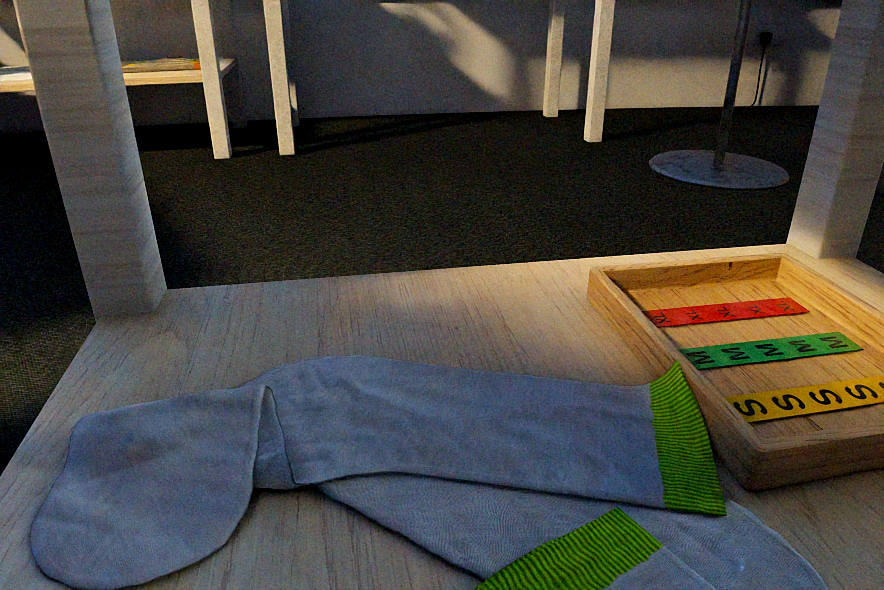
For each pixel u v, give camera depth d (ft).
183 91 6.762
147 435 0.972
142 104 6.739
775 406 1.068
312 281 1.572
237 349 1.280
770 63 7.858
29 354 2.588
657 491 0.902
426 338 1.323
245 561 0.808
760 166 5.155
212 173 5.073
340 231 3.884
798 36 7.765
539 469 0.945
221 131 5.383
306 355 1.261
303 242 3.721
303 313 1.420
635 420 1.063
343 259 3.494
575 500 0.898
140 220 1.367
